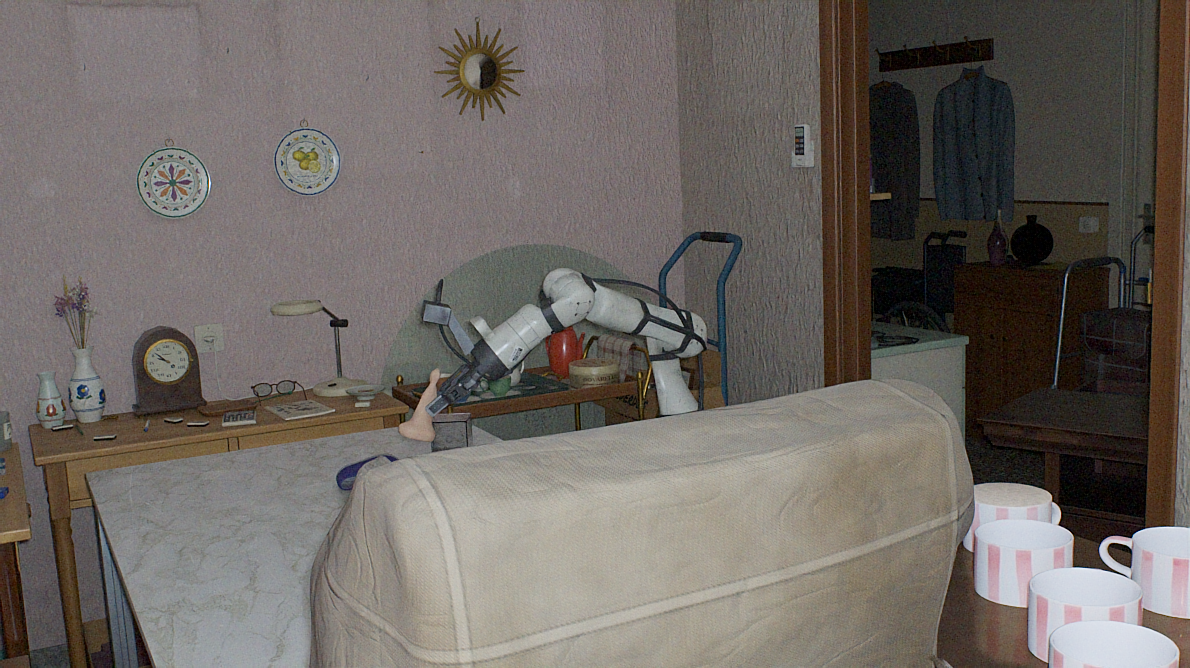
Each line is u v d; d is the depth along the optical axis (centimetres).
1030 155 535.1
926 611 95.0
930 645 97.3
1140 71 486.1
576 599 78.3
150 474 241.1
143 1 321.4
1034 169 534.0
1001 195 541.3
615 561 79.7
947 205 573.0
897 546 90.1
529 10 373.4
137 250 328.5
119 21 319.3
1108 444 285.2
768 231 364.2
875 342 355.8
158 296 332.5
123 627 247.3
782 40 347.4
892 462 89.7
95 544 332.5
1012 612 115.6
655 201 402.5
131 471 244.1
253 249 343.0
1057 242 527.0
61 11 312.4
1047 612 103.5
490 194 374.8
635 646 79.3
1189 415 240.7
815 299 347.2
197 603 168.5
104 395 320.1
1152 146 485.1
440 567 74.6
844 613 88.3
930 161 592.1
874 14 616.3
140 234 328.3
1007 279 511.9
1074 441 290.5
